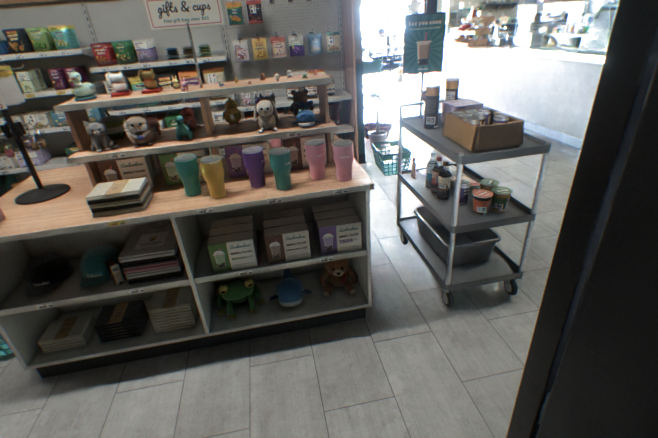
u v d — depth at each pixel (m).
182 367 1.793
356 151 3.539
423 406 1.528
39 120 3.012
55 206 1.613
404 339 1.847
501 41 5.532
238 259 1.702
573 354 0.378
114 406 1.632
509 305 2.002
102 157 1.556
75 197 1.687
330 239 1.744
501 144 1.671
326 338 1.889
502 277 1.964
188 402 1.623
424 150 4.297
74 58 3.112
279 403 1.587
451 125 1.826
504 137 1.661
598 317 0.340
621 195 0.300
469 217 1.868
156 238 1.728
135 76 3.129
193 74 3.087
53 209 1.586
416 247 2.268
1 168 3.123
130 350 1.791
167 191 1.671
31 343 1.776
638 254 0.293
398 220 2.563
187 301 1.827
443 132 1.910
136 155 1.577
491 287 2.139
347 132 3.502
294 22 3.285
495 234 2.069
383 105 6.532
